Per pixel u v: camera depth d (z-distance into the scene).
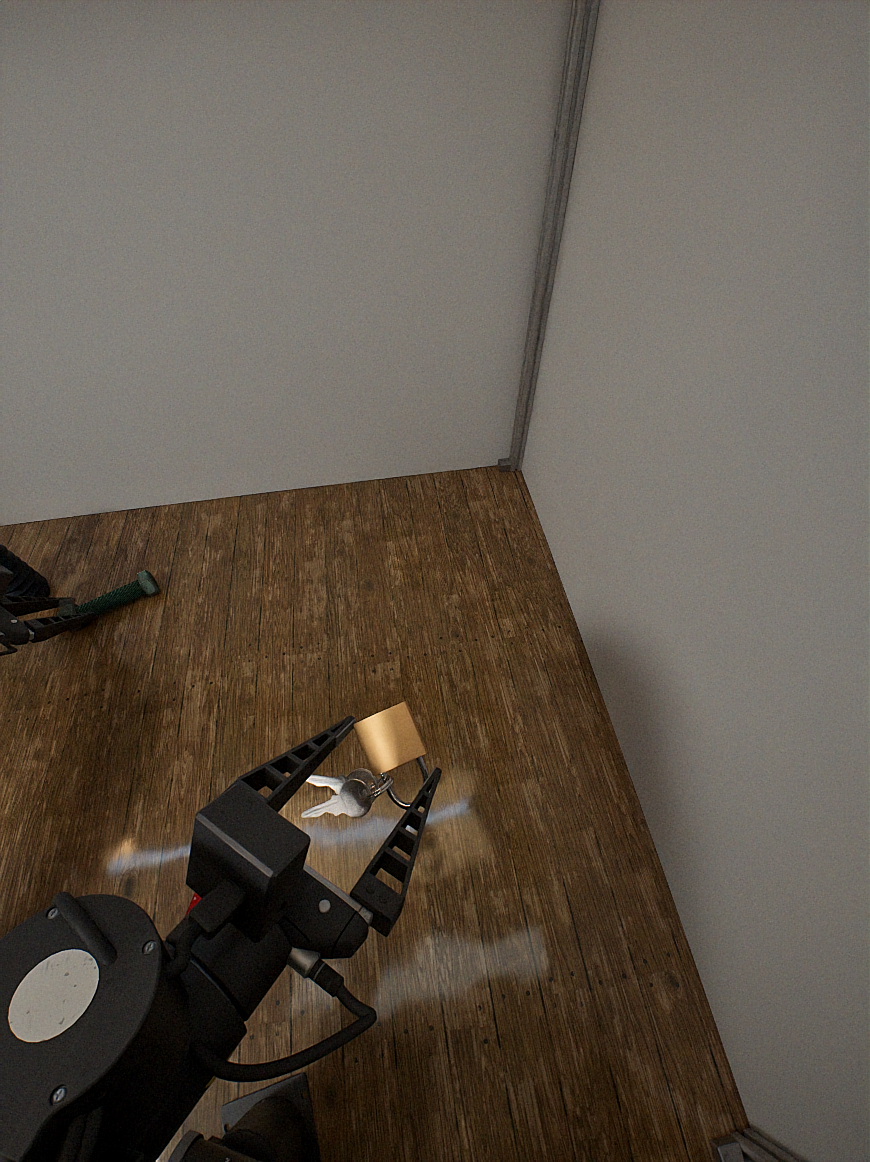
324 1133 0.410
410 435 0.803
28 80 0.411
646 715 0.520
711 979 0.447
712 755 0.408
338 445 0.798
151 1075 0.145
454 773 0.585
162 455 0.762
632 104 0.392
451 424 0.797
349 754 0.600
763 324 0.295
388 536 0.797
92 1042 0.130
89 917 0.152
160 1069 0.149
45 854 0.539
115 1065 0.128
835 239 0.240
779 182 0.267
